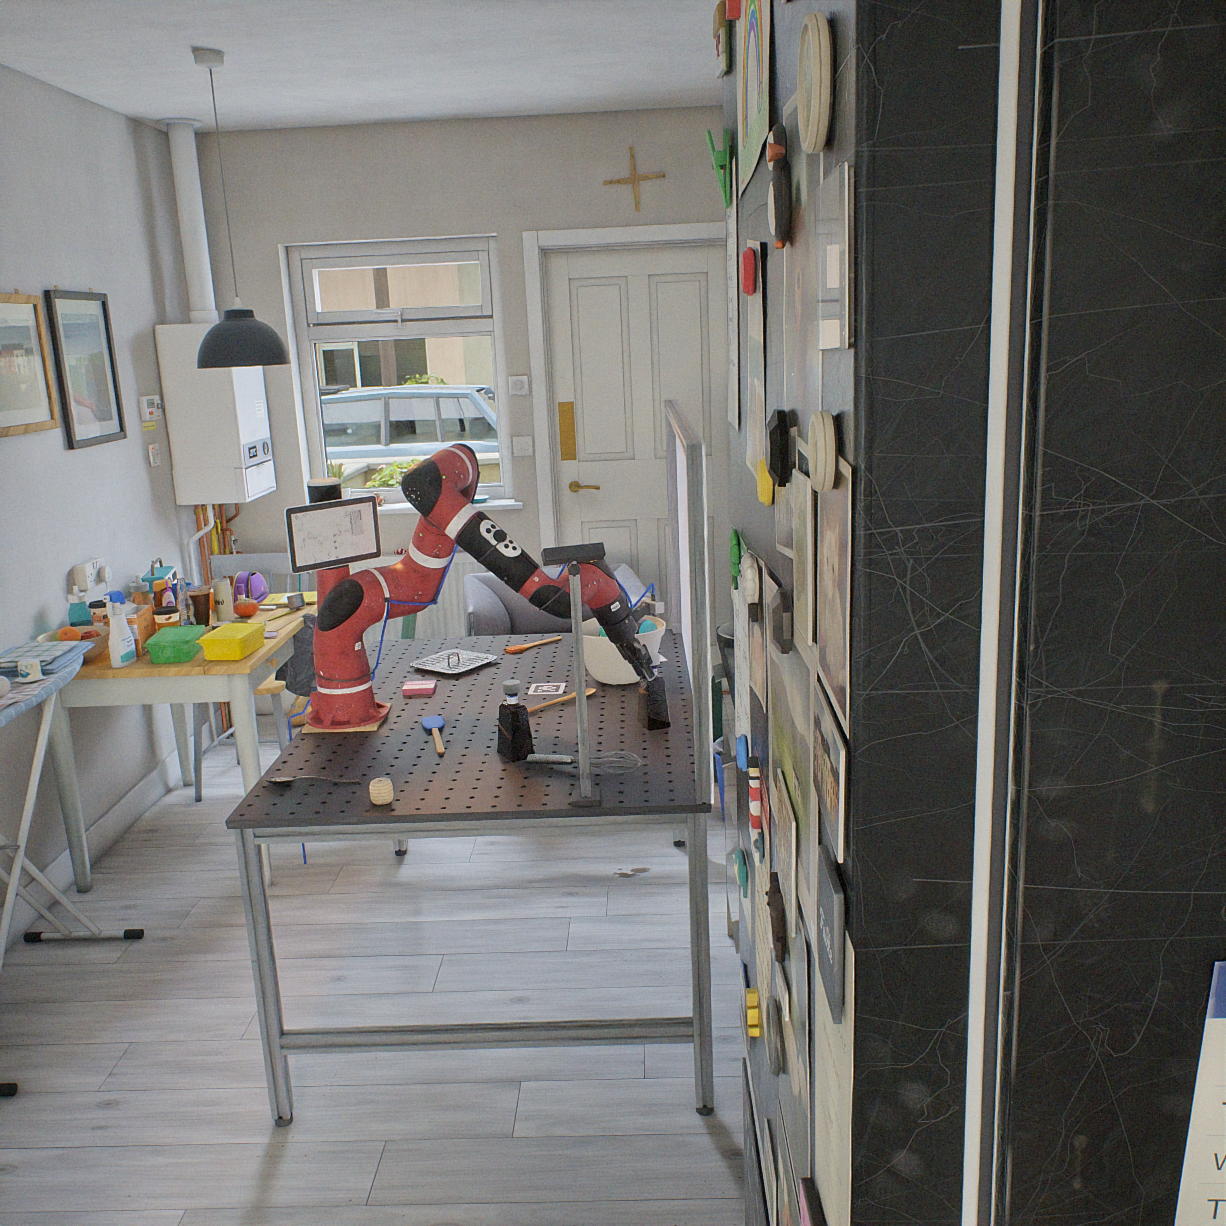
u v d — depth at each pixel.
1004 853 0.463
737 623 0.983
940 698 0.434
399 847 3.884
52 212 3.843
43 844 3.639
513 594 4.721
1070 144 0.387
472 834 2.388
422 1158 2.445
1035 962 0.459
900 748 0.439
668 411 3.193
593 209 4.881
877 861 0.451
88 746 3.952
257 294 4.998
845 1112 0.486
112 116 4.315
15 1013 3.055
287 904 3.582
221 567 4.636
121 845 4.066
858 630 0.429
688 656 3.228
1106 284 0.397
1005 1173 0.485
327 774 2.607
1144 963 0.458
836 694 0.469
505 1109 2.587
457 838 3.998
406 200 4.891
